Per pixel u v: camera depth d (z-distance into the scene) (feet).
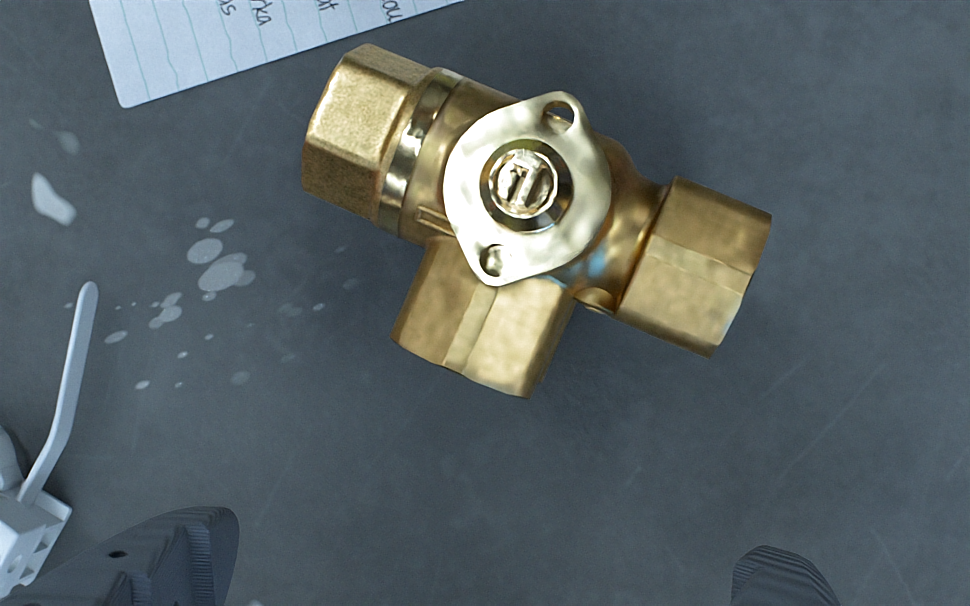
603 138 0.615
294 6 0.897
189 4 0.903
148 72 0.906
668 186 0.613
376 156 0.603
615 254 0.599
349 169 0.612
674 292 0.592
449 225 0.605
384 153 0.599
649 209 0.601
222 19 0.901
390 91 0.606
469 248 0.577
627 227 0.598
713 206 0.599
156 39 0.905
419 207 0.603
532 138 0.574
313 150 0.611
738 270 0.582
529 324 0.605
